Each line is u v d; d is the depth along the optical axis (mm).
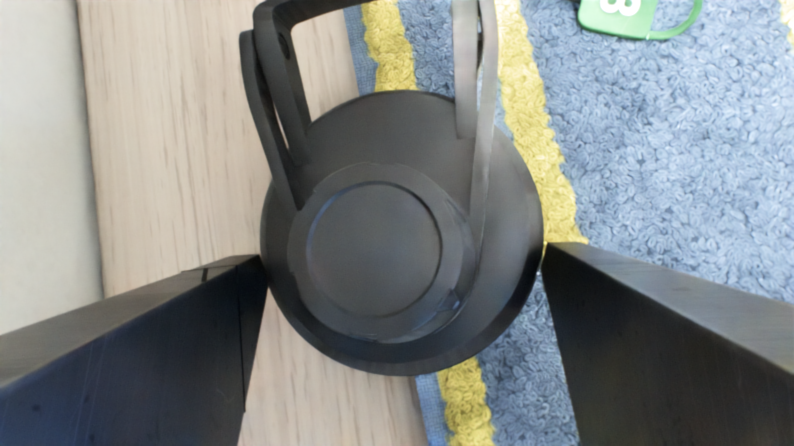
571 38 137
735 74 128
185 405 78
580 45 136
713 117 128
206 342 87
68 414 53
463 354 111
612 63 134
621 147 131
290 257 95
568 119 134
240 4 162
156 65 164
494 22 108
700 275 123
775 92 126
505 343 129
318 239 95
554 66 137
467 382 129
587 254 96
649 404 65
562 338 105
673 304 60
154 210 157
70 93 169
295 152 121
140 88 164
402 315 89
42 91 157
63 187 157
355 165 95
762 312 56
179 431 76
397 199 94
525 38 139
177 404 76
